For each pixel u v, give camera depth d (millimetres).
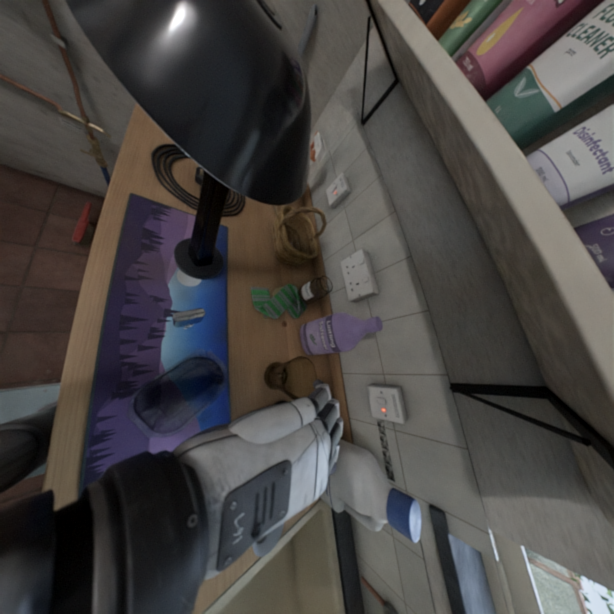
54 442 195
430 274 366
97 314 253
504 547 384
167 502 50
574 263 111
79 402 218
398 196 429
